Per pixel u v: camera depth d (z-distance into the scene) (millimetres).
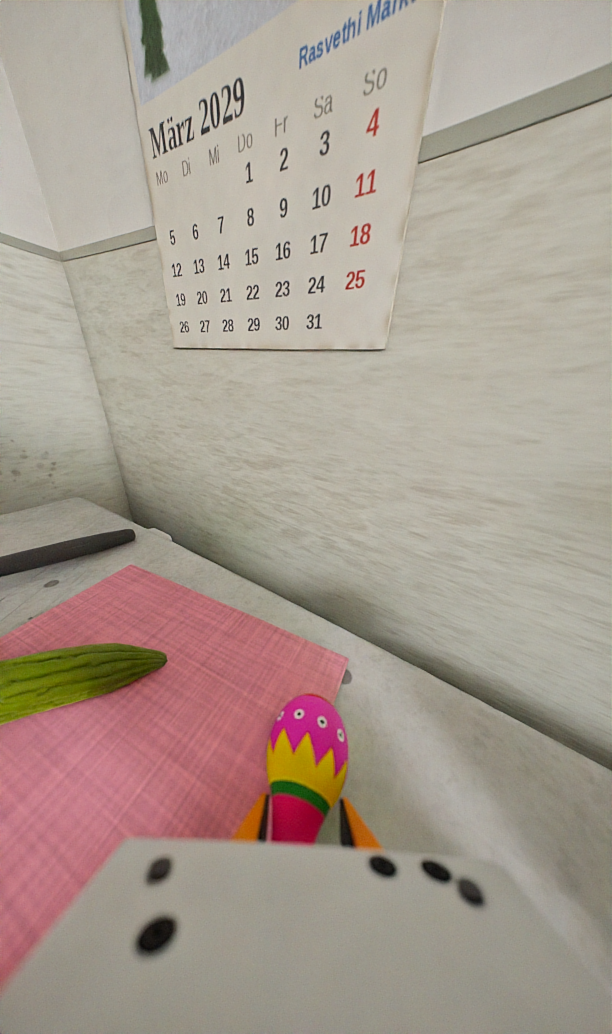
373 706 206
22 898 130
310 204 248
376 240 232
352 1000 55
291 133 240
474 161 195
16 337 442
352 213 235
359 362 274
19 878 134
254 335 320
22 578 311
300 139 238
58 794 158
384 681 223
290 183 251
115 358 480
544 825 159
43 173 416
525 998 58
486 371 226
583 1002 58
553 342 203
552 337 202
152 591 294
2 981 115
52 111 370
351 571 370
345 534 354
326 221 246
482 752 186
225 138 268
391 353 257
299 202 252
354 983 57
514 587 271
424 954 63
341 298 260
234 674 218
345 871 81
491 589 283
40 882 133
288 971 58
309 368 303
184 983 56
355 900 73
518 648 290
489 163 192
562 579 249
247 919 67
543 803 167
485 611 294
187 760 171
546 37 170
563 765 183
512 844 152
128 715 191
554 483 229
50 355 478
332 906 71
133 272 390
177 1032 50
